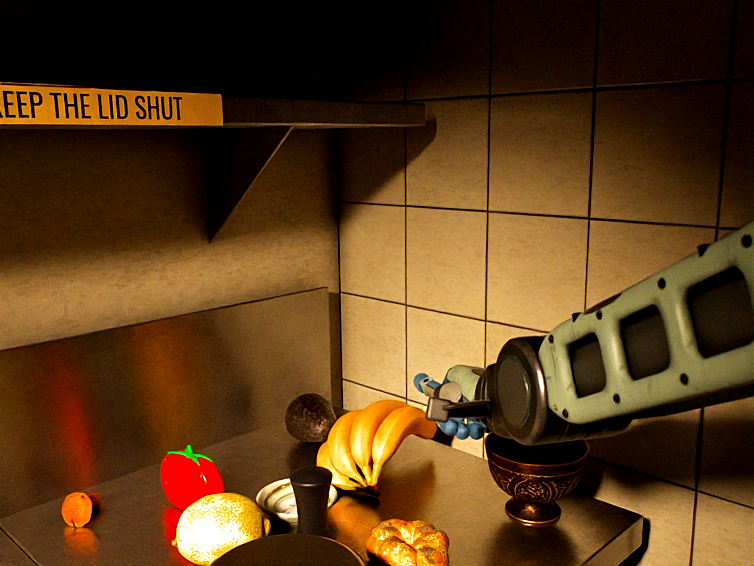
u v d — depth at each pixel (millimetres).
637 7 831
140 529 845
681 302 363
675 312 363
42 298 905
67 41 885
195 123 755
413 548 752
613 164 879
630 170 866
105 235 952
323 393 1227
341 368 1298
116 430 967
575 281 939
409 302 1151
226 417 1092
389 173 1139
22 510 892
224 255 1087
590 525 842
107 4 914
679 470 880
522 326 1008
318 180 1197
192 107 751
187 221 1035
